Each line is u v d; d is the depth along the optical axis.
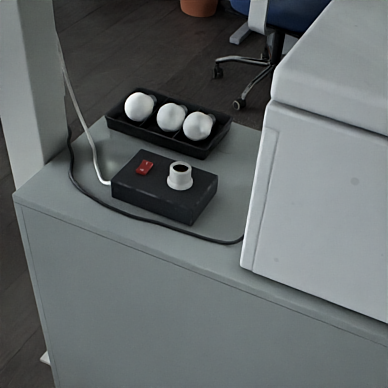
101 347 1.281
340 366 0.990
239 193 1.108
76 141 1.166
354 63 0.730
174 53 3.022
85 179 1.086
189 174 1.013
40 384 1.599
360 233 0.812
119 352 1.264
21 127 1.066
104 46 2.992
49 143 1.100
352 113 0.700
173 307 1.070
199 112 1.175
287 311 0.949
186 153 1.168
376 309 0.899
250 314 0.993
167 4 3.439
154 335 1.161
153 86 2.768
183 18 3.329
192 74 2.889
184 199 1.007
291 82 0.705
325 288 0.913
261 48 3.172
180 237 1.006
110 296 1.130
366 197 0.768
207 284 0.985
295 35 2.442
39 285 1.209
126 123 1.176
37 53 0.970
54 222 1.041
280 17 2.430
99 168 1.114
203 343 1.110
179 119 1.181
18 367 1.629
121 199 1.045
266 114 0.745
